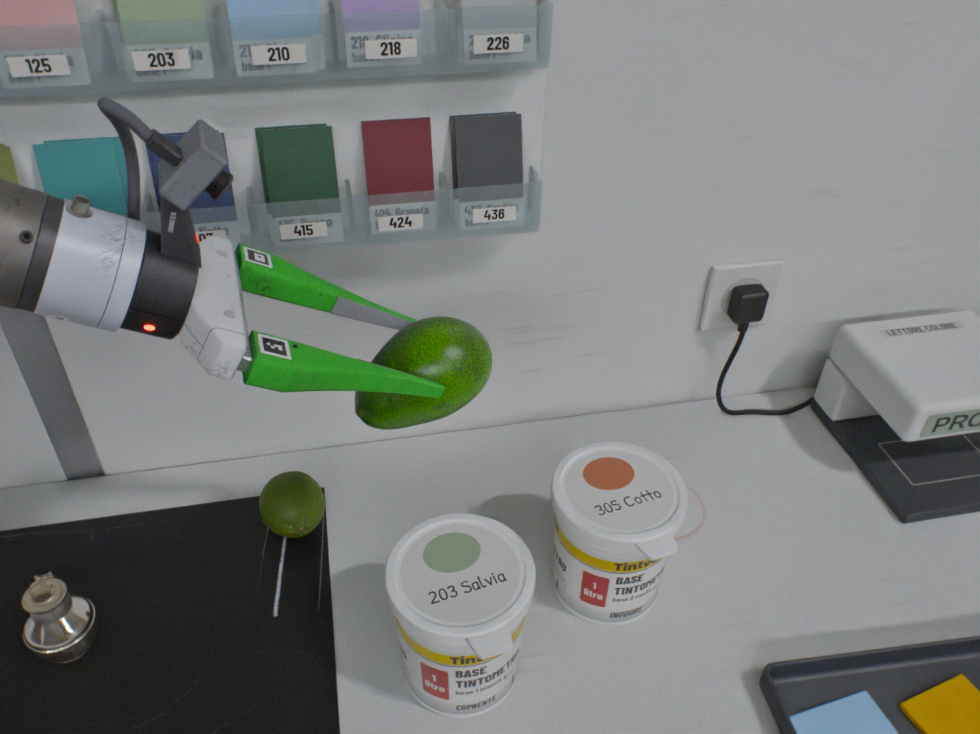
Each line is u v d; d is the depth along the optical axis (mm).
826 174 837
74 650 689
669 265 868
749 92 764
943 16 756
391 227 724
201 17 609
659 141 777
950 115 823
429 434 948
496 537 659
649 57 724
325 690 688
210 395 853
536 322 879
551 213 801
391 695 687
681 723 671
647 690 693
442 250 802
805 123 796
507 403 942
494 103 714
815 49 751
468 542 654
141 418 853
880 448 912
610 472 718
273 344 453
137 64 602
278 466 898
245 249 524
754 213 849
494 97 710
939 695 682
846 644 731
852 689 692
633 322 906
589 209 807
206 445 892
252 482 879
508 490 874
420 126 710
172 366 822
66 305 420
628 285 873
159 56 602
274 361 442
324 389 473
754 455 921
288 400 877
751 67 749
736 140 792
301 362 453
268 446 911
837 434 936
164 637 727
